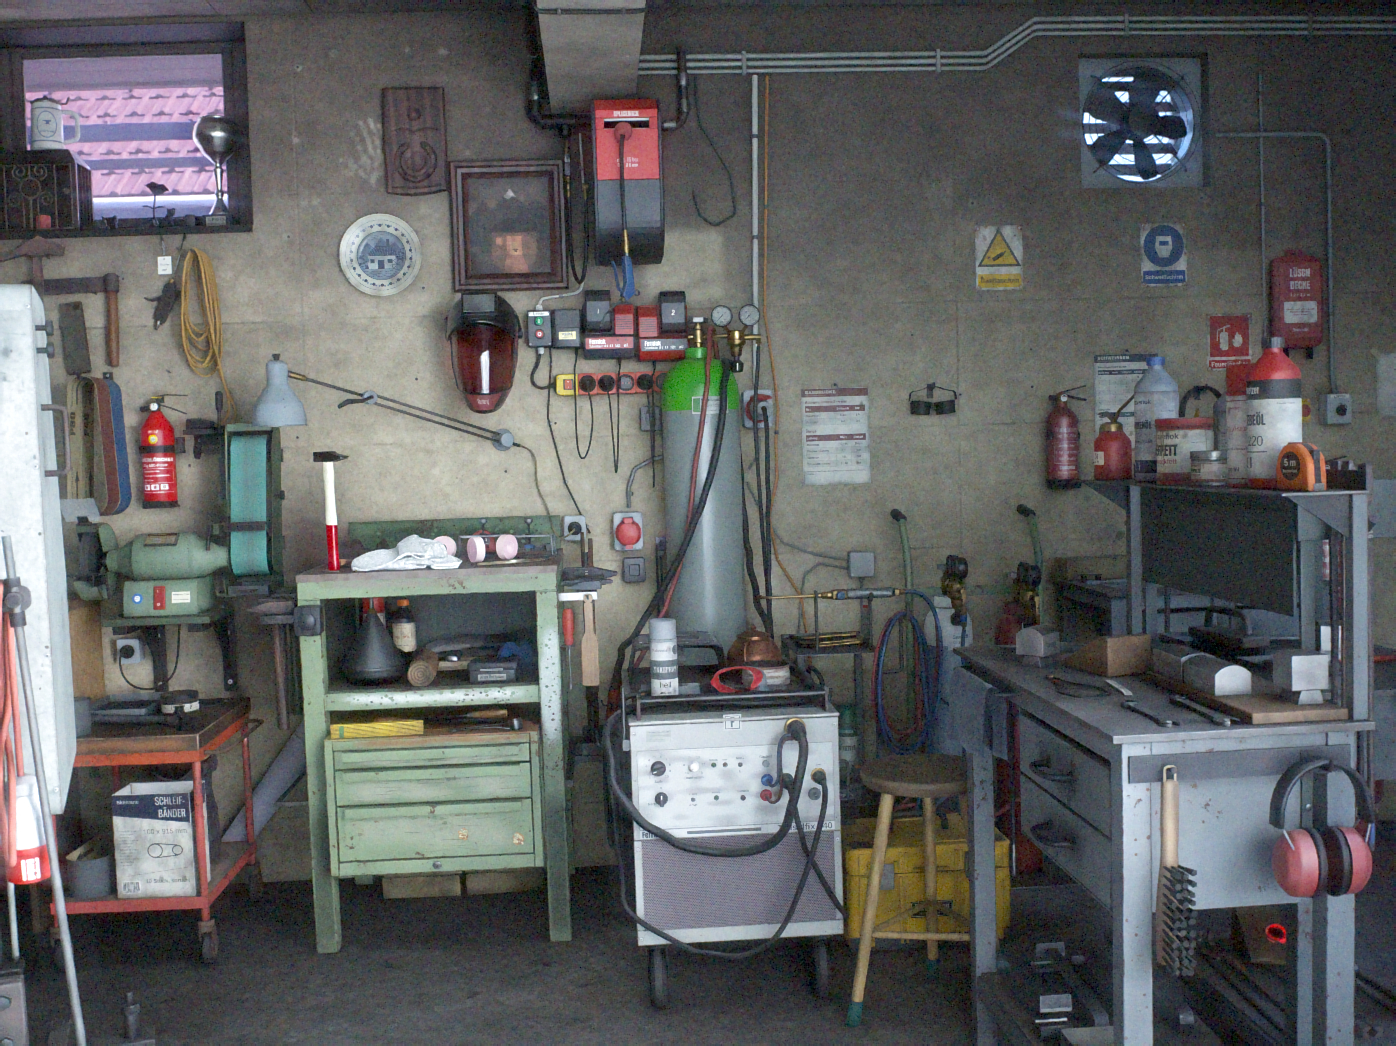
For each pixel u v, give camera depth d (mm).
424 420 4216
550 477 4250
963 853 3511
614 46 3519
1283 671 2092
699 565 4012
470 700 3616
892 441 4314
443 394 4215
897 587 4339
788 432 4291
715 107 4224
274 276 4163
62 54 4280
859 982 3062
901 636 3926
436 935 3738
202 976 3481
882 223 4276
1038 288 4319
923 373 4309
